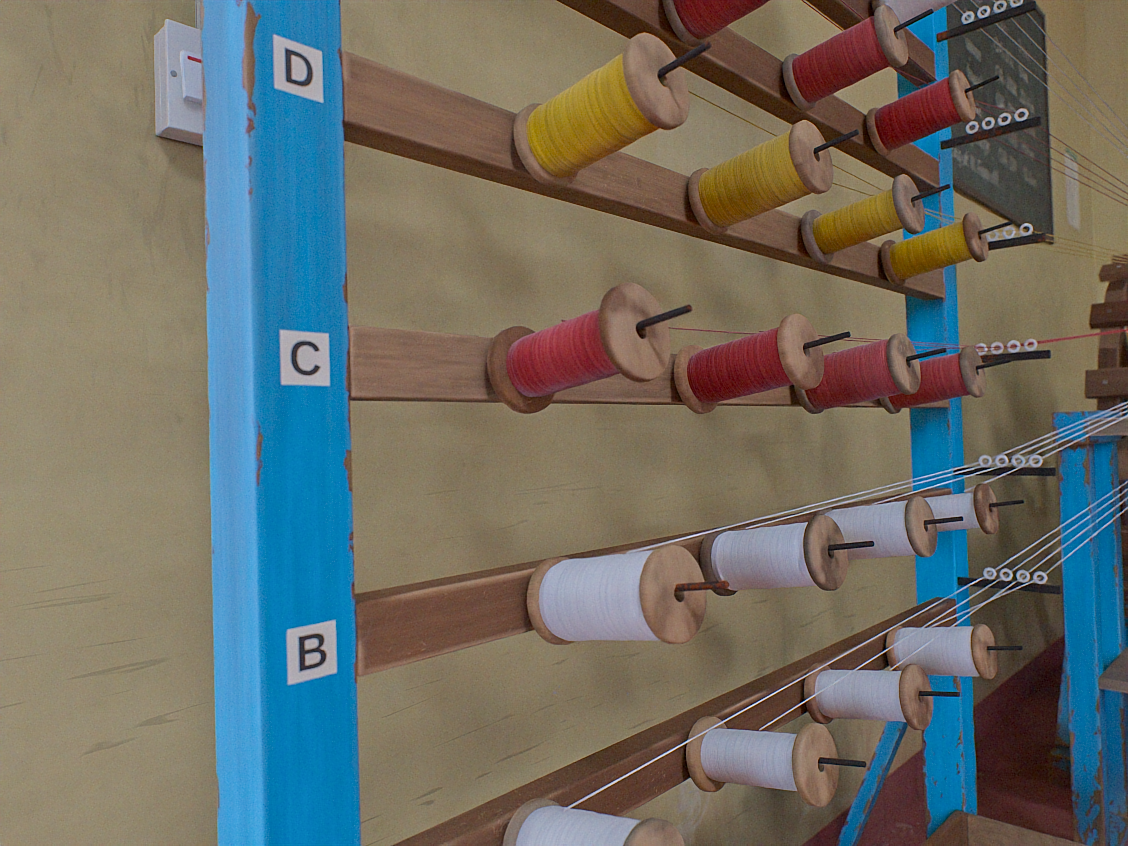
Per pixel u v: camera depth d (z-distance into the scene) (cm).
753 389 68.6
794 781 64.1
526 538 100.6
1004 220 254.1
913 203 85.2
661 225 76.2
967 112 97.4
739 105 141.0
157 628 69.1
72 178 65.6
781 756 66.0
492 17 99.5
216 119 47.6
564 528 105.6
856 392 83.7
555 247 106.2
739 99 141.1
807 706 86.4
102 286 66.9
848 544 67.0
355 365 49.2
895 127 101.9
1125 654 162.9
